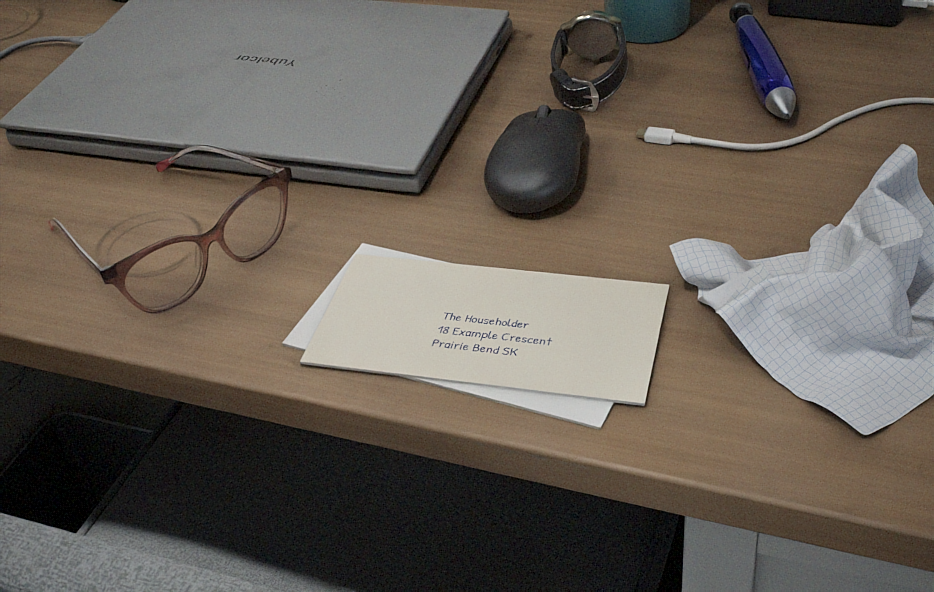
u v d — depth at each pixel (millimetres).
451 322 713
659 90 897
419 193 822
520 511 963
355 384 685
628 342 688
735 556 671
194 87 904
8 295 772
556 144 787
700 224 772
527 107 894
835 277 641
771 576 684
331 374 693
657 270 740
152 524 970
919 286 703
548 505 965
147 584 396
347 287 745
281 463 1009
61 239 814
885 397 644
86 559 406
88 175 871
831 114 855
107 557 406
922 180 789
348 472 999
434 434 659
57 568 405
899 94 868
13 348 750
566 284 731
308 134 842
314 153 824
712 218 775
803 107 865
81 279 779
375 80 891
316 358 698
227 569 932
